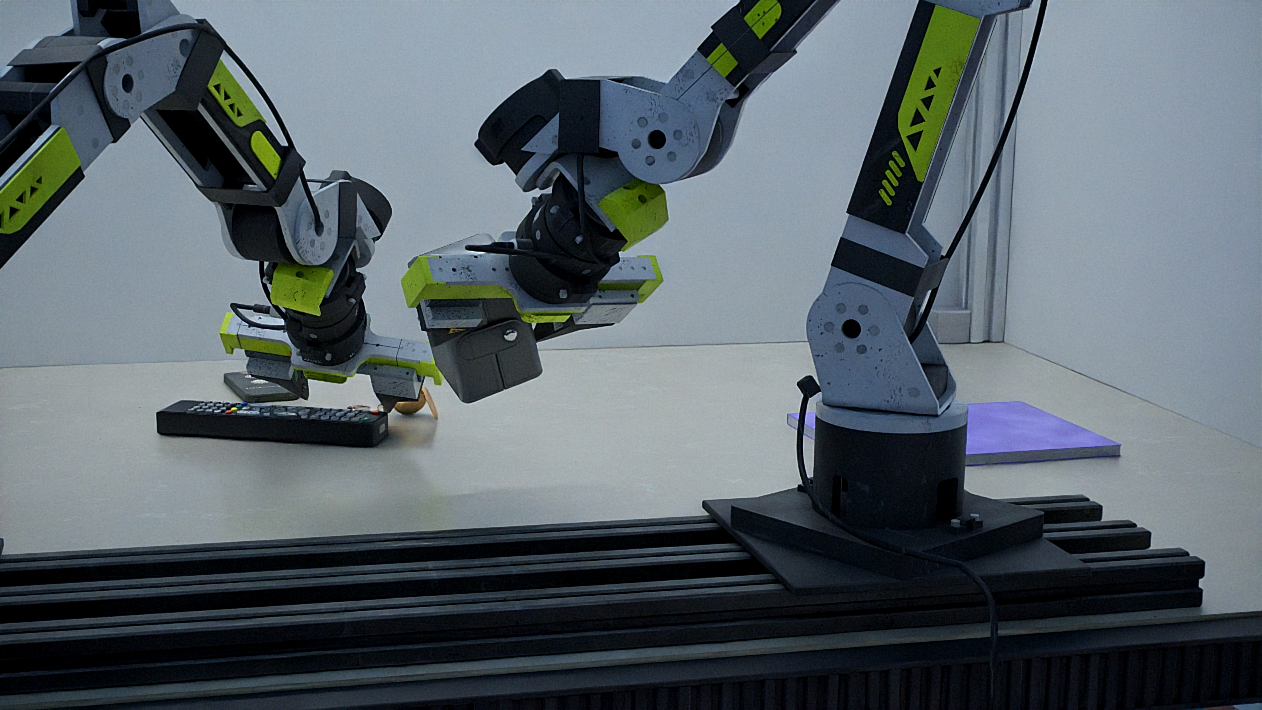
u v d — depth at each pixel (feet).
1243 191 5.059
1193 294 5.323
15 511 4.218
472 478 4.572
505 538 3.727
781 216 6.377
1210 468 4.789
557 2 6.039
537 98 3.773
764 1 3.529
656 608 3.377
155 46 3.831
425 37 5.955
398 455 4.790
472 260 3.950
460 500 4.370
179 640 3.166
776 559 3.550
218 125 4.078
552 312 4.016
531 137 3.770
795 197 6.376
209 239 5.907
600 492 4.461
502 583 3.514
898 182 3.509
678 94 3.636
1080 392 5.710
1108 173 5.779
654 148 3.662
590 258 3.845
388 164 6.004
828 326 3.602
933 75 3.444
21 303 5.801
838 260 3.586
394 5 5.910
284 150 4.313
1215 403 5.229
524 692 3.194
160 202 5.847
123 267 5.857
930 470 3.580
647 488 4.505
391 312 6.101
